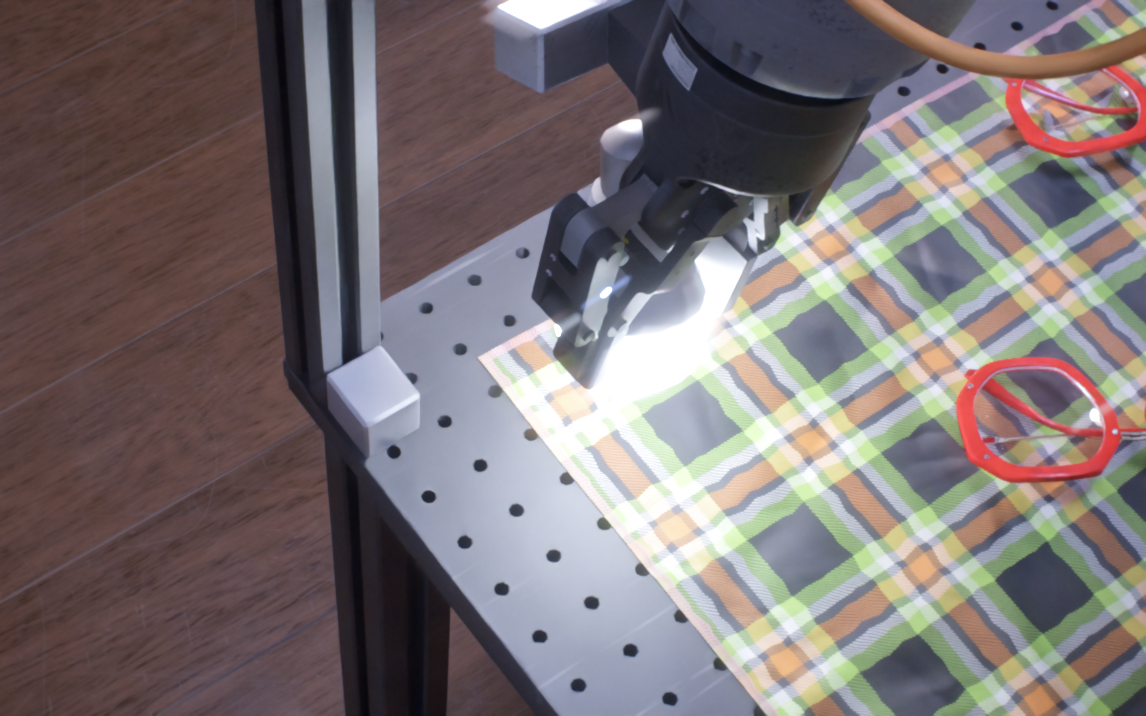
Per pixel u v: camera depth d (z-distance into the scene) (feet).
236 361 6.101
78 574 5.689
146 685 5.530
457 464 2.743
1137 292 2.982
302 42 2.134
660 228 2.262
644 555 2.690
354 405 2.676
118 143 6.495
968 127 3.122
